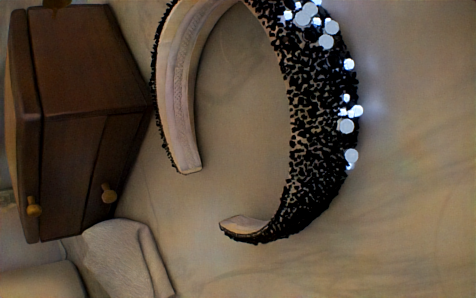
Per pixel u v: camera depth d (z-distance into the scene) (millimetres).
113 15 398
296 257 221
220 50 253
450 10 128
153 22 323
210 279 304
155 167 354
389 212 167
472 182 132
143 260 379
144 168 375
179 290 354
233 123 252
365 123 173
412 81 150
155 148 349
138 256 377
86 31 351
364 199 178
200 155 289
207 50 264
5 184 758
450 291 140
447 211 143
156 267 361
